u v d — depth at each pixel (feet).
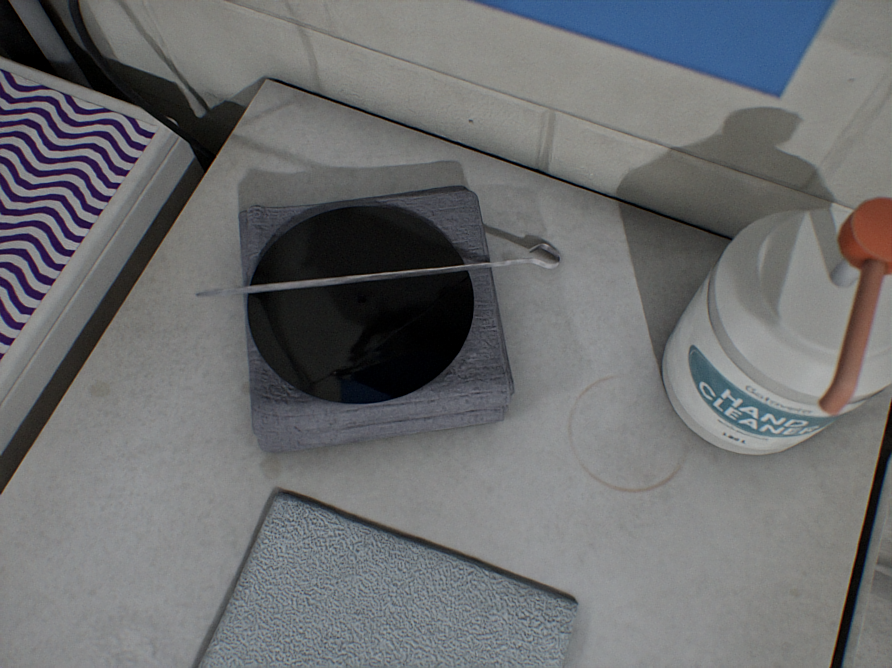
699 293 1.814
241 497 2.017
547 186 2.352
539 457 2.042
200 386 2.133
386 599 1.886
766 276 1.573
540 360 2.143
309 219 2.114
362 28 2.151
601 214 2.312
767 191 2.059
